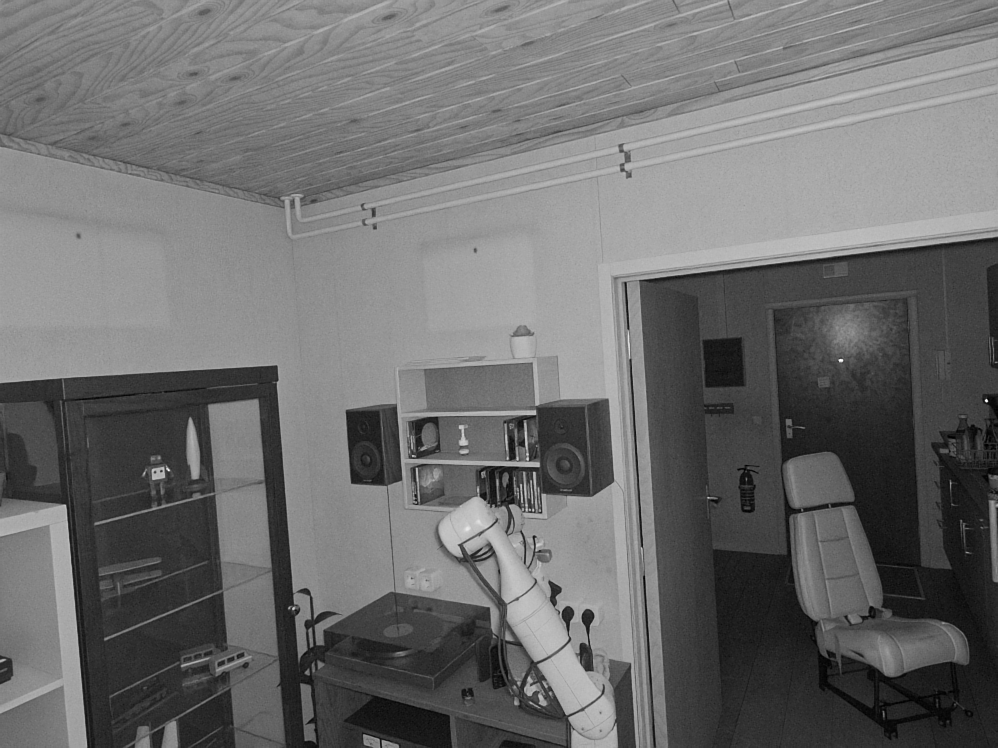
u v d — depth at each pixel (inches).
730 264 68.59
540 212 77.71
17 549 56.30
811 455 127.04
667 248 70.45
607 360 74.22
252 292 91.59
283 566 75.12
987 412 168.73
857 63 59.95
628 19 50.28
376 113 65.76
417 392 85.74
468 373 83.88
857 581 121.20
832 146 62.09
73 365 70.00
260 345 92.39
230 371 69.78
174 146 71.25
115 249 74.64
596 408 69.54
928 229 58.40
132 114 61.87
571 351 76.75
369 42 51.44
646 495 77.69
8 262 65.01
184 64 52.63
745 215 66.32
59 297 69.08
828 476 125.70
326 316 95.91
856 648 105.41
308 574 98.36
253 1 44.36
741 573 182.21
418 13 47.35
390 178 87.50
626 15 49.65
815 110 62.63
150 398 61.84
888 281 177.97
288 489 95.69
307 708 96.92
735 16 50.97
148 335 77.67
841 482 126.02
